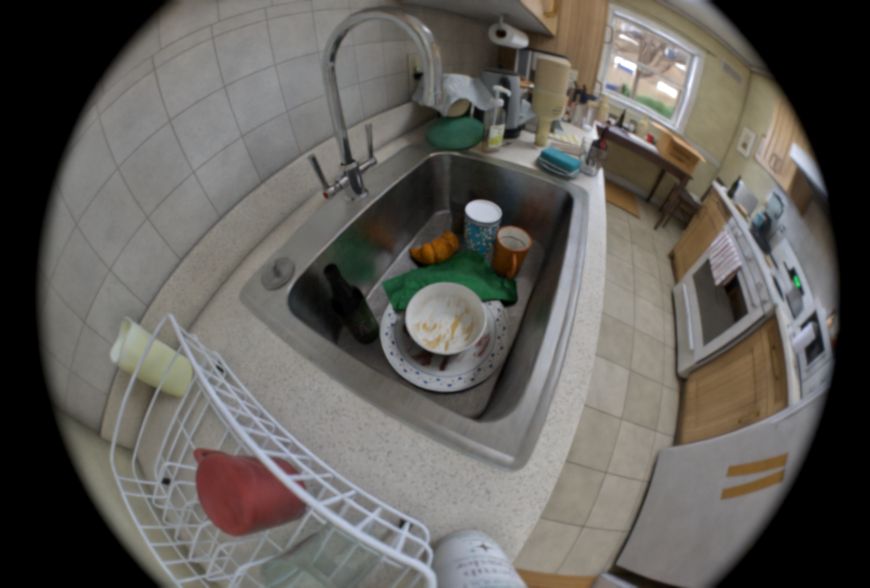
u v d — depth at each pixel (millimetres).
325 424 246
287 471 177
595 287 348
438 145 596
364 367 284
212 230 303
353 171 412
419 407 259
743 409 401
